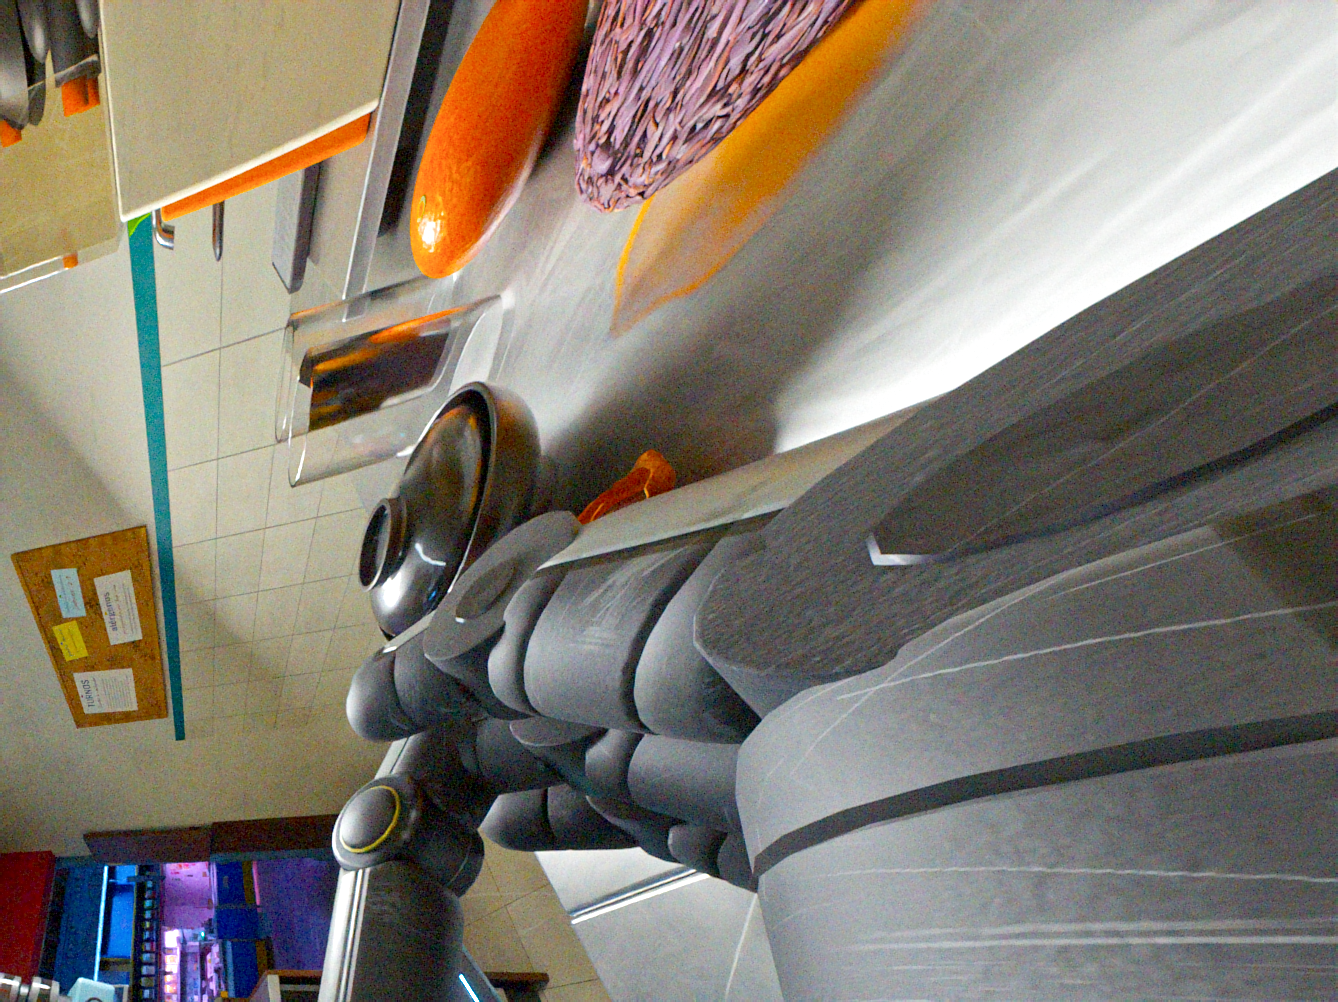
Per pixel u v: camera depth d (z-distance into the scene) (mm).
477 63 205
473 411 195
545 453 215
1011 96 113
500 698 61
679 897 162
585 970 965
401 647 77
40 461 896
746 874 65
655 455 158
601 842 85
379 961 83
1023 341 108
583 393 196
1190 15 100
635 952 178
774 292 141
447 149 218
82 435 856
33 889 2469
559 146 214
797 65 136
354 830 100
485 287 257
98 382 790
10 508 974
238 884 6212
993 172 113
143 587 1111
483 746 83
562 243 209
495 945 1245
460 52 289
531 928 1110
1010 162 112
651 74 160
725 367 150
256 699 1443
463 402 213
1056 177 107
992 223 112
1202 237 96
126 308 714
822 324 132
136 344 747
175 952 7127
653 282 172
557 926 1032
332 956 95
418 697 74
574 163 189
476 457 191
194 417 822
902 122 125
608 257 188
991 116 115
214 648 1273
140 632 1227
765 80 136
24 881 2511
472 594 63
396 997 79
